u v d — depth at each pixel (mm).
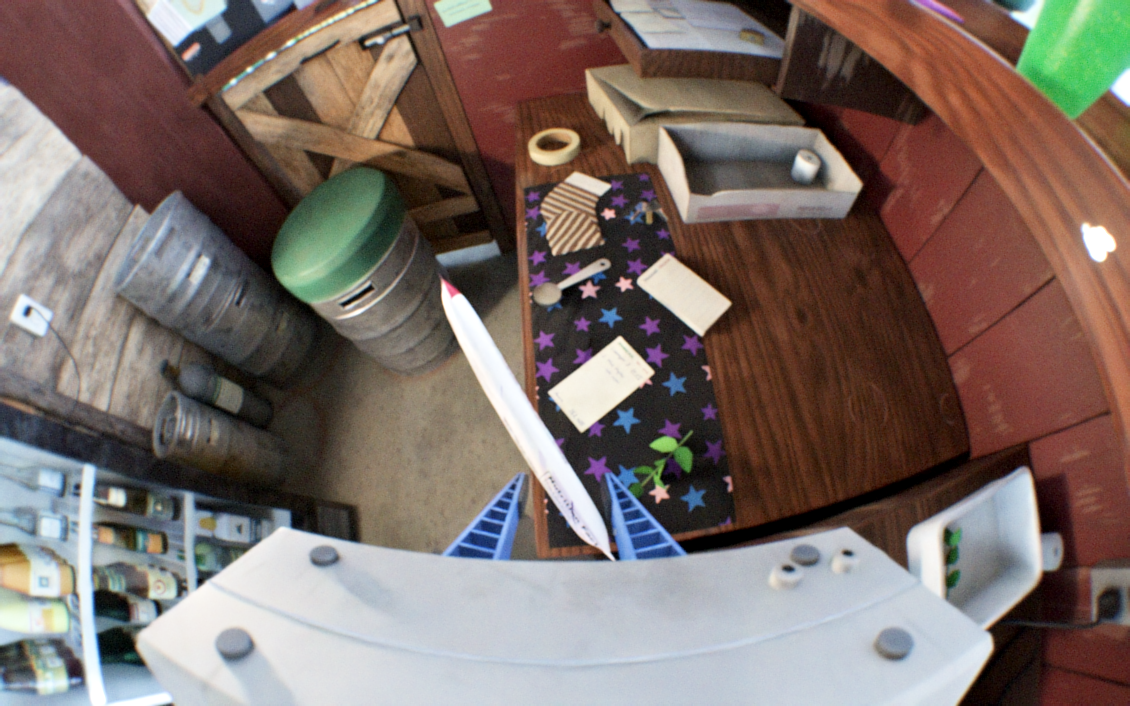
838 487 426
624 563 64
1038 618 160
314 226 779
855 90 340
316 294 787
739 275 559
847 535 61
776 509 433
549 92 820
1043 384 230
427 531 1115
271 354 1180
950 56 85
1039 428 237
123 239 643
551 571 62
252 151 742
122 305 674
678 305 538
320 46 541
